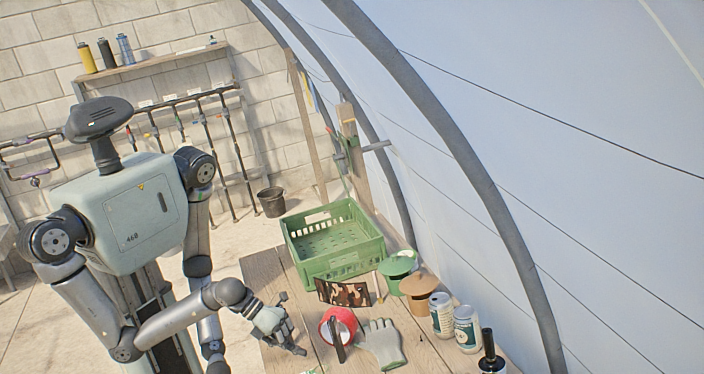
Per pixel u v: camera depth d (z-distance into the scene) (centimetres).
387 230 233.3
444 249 306.5
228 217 483.6
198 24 444.0
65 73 428.4
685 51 50.5
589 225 128.9
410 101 203.3
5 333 382.2
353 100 326.8
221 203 492.6
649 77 60.0
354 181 300.6
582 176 109.8
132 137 427.8
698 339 116.6
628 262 123.2
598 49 63.6
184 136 438.9
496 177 174.5
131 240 164.0
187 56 448.7
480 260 257.6
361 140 391.5
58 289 152.0
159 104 426.8
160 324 158.9
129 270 166.3
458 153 173.9
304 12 242.6
